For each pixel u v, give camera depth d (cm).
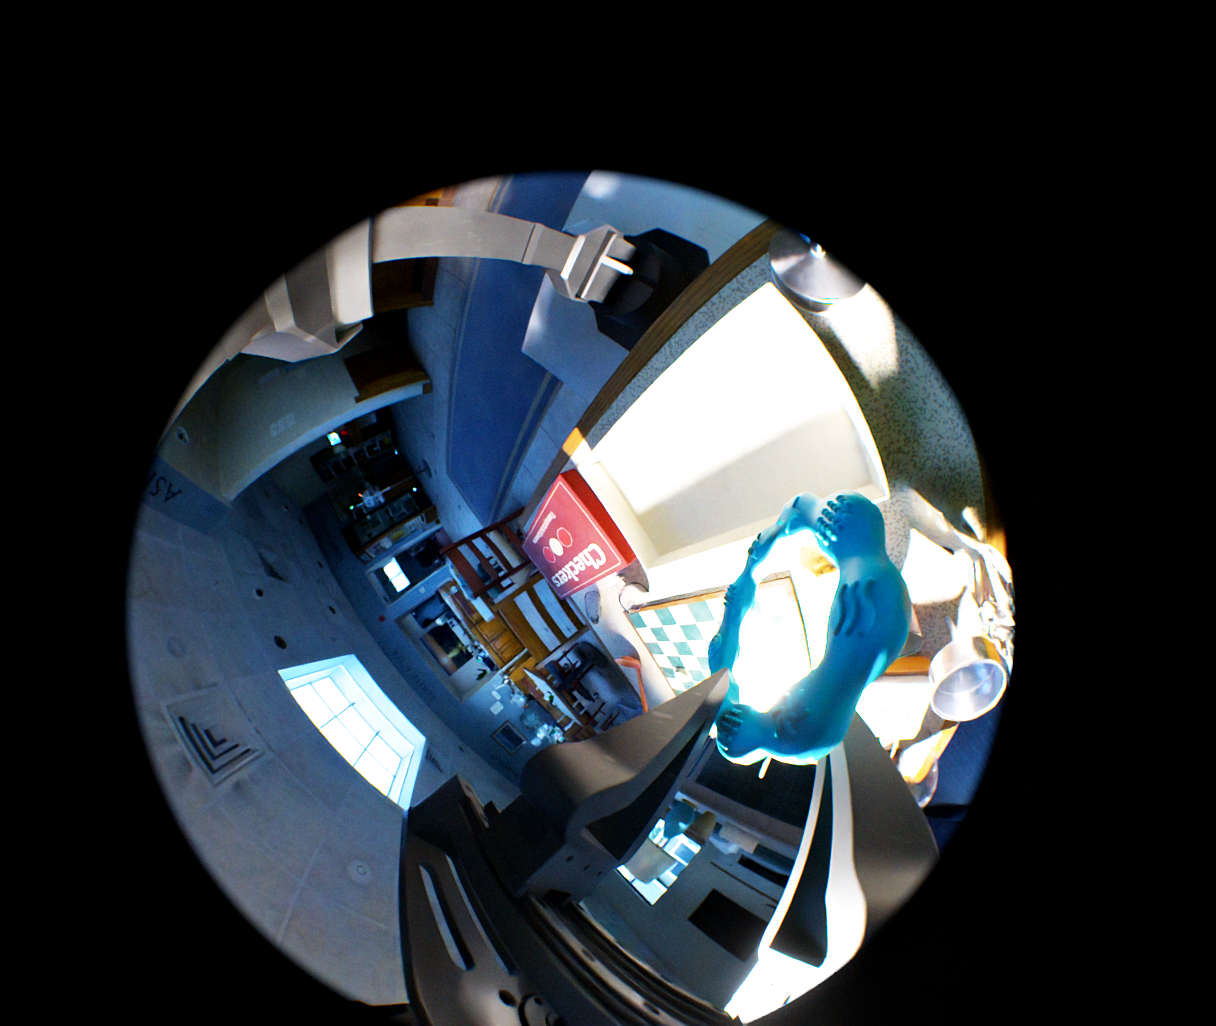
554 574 56.3
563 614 275.5
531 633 109.9
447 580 476.9
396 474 375.2
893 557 9.5
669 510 27.7
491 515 248.7
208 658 45.1
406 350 127.0
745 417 14.1
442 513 411.6
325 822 70.4
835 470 10.7
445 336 97.3
